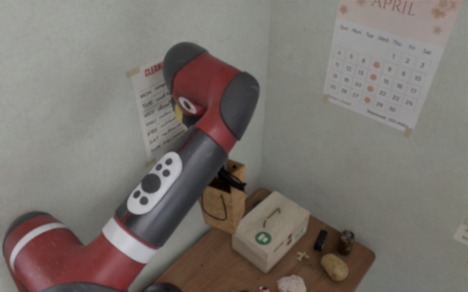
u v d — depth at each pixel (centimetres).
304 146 144.1
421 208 123.6
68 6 72.7
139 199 57.3
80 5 74.4
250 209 159.0
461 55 93.5
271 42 129.6
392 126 115.3
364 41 107.6
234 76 62.0
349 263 139.6
